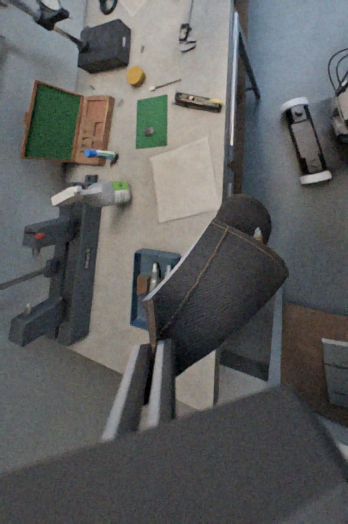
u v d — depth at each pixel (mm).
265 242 299
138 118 594
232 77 566
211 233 175
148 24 630
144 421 916
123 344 525
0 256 531
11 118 550
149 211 547
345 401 889
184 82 558
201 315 120
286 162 1310
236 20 583
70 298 530
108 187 508
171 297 123
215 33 544
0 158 530
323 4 1351
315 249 1196
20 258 571
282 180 1305
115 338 535
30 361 595
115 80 649
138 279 512
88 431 773
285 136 1332
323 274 1168
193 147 524
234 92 560
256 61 1463
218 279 142
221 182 488
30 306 473
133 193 572
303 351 987
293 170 1290
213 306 127
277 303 922
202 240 167
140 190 565
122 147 606
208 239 169
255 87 1241
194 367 457
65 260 558
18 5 476
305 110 1112
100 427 824
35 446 609
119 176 596
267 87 1412
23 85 575
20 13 567
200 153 514
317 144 1083
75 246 546
